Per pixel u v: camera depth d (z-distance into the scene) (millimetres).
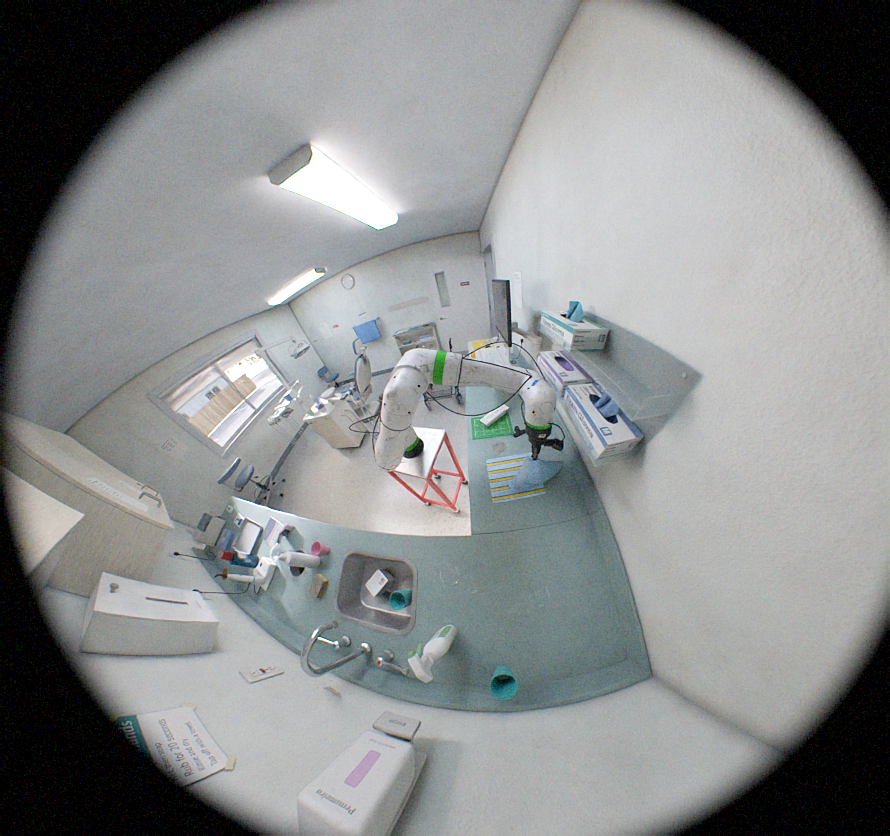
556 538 532
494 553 538
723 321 103
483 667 254
